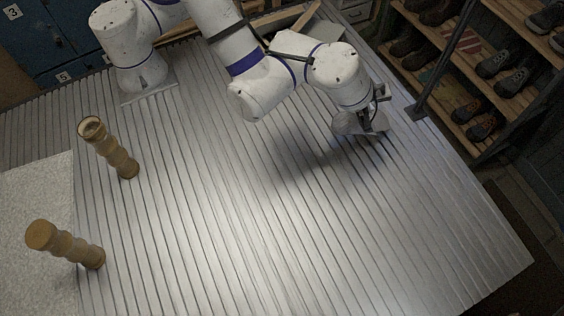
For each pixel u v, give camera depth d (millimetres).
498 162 1913
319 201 909
